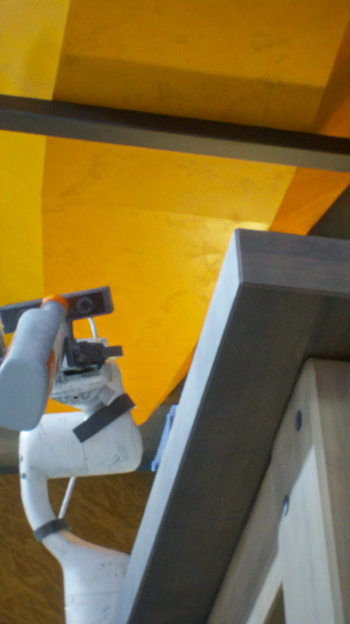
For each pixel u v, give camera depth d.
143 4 2.249
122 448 1.871
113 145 2.441
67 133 2.367
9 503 4.551
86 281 2.689
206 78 2.351
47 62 2.334
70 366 1.643
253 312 0.892
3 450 4.663
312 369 0.912
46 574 4.419
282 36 2.299
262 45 2.310
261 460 0.993
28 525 4.514
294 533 0.900
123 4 2.248
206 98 2.379
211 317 0.943
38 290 2.718
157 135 2.376
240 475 1.003
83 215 2.552
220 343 0.912
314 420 0.890
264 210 2.554
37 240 2.610
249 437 0.975
